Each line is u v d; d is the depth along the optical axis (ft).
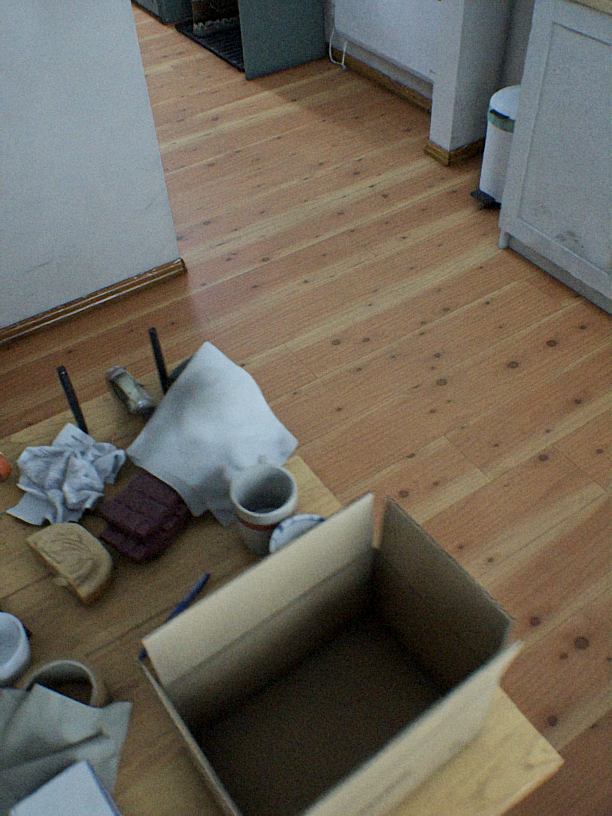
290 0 11.726
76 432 3.757
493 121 8.766
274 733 2.753
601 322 7.887
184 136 10.961
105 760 2.718
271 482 3.304
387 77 11.626
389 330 7.923
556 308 8.065
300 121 11.143
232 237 9.183
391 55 10.948
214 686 2.601
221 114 11.387
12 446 3.765
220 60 12.722
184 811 2.601
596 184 7.220
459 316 8.035
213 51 12.817
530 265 8.590
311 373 7.529
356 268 8.671
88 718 2.653
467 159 10.229
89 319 8.226
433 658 2.756
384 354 7.677
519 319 7.966
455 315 8.048
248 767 2.676
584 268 7.770
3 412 7.318
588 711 5.181
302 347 7.794
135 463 3.543
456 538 6.161
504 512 6.317
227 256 8.921
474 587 2.298
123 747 2.754
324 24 12.306
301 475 3.575
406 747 2.135
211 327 8.061
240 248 9.021
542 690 5.291
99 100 7.028
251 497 3.343
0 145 6.773
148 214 8.045
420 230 9.138
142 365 7.698
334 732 2.748
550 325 7.884
